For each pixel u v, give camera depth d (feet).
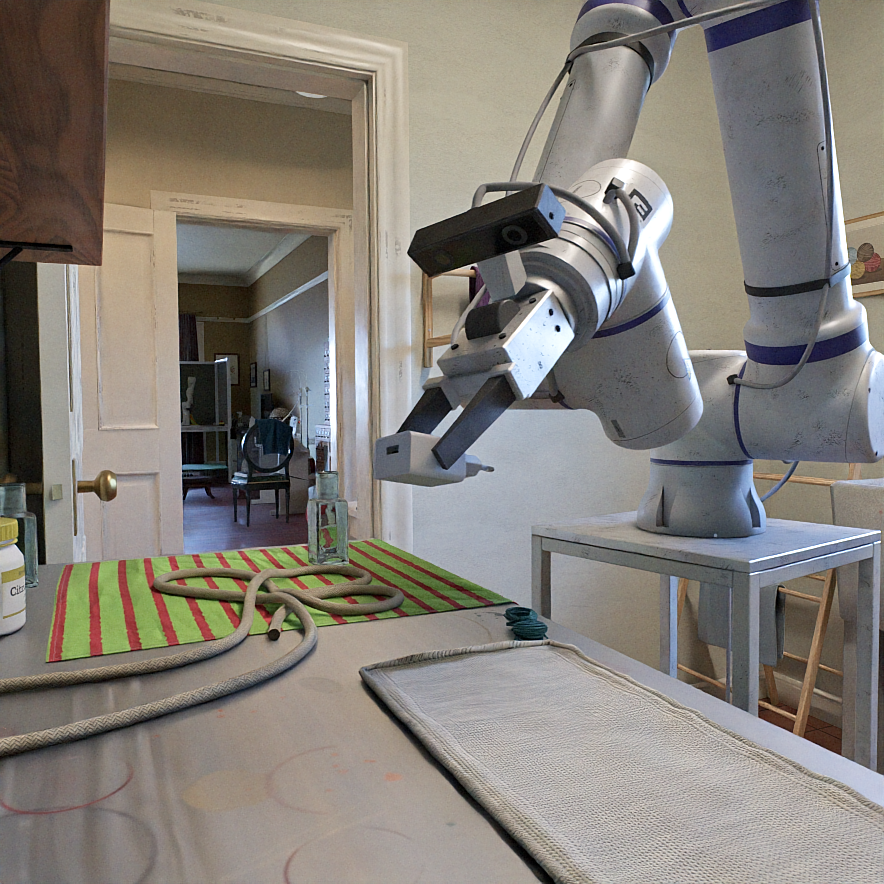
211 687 1.776
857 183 8.344
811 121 3.078
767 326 3.485
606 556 3.875
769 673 9.244
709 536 3.827
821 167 3.148
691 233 8.882
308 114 13.263
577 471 8.372
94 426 11.702
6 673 1.977
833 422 3.443
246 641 2.233
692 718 1.598
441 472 1.606
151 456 12.181
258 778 1.408
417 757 1.487
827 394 3.440
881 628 6.298
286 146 13.131
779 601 7.695
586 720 1.619
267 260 35.831
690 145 8.827
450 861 1.147
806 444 3.576
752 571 3.266
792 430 3.576
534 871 1.121
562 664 1.964
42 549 6.257
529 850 1.144
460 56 7.623
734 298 9.183
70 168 1.962
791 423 3.566
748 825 1.210
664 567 3.601
